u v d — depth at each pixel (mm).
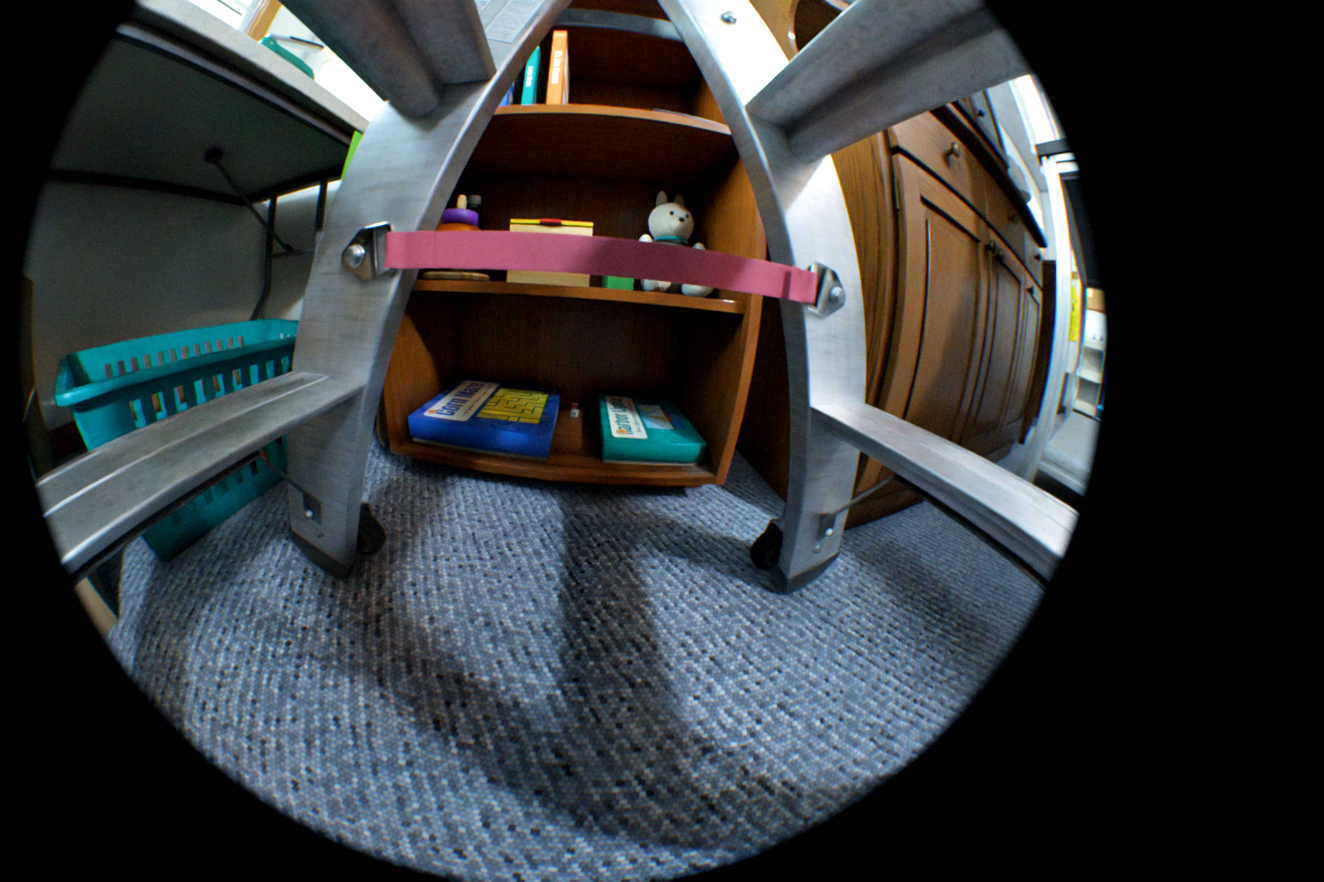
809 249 179
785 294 182
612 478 455
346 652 158
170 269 404
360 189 176
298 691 91
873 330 295
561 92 412
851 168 301
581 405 755
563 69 403
